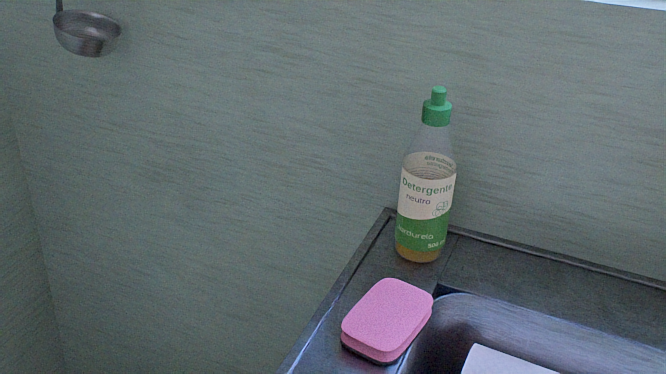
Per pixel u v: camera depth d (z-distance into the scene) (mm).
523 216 903
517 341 838
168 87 1033
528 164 866
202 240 1159
